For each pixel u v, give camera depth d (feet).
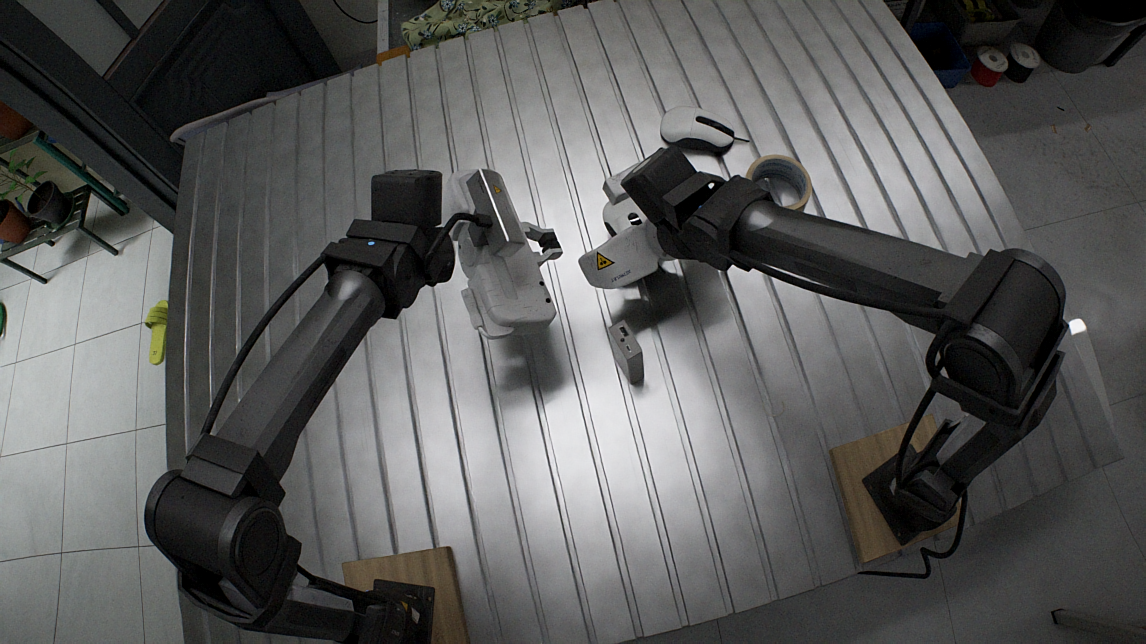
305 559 2.461
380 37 4.706
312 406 1.438
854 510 2.194
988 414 1.136
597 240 2.833
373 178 1.874
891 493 2.068
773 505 2.307
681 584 2.246
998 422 1.127
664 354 2.618
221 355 2.893
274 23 5.175
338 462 2.609
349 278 1.662
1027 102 5.837
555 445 2.518
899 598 4.313
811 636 4.331
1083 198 5.310
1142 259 4.965
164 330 6.160
